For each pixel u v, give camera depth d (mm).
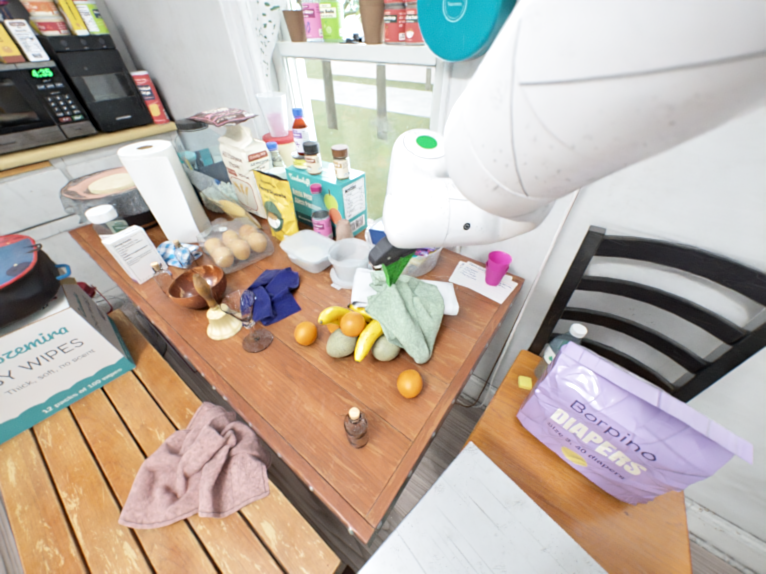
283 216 876
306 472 465
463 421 1302
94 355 873
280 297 738
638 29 71
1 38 1125
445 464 1178
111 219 790
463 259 869
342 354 592
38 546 647
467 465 466
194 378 1480
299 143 865
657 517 566
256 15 937
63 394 861
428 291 638
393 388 569
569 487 604
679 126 87
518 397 748
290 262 871
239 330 679
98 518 682
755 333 544
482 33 548
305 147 817
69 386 863
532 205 163
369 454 483
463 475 456
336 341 583
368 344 548
